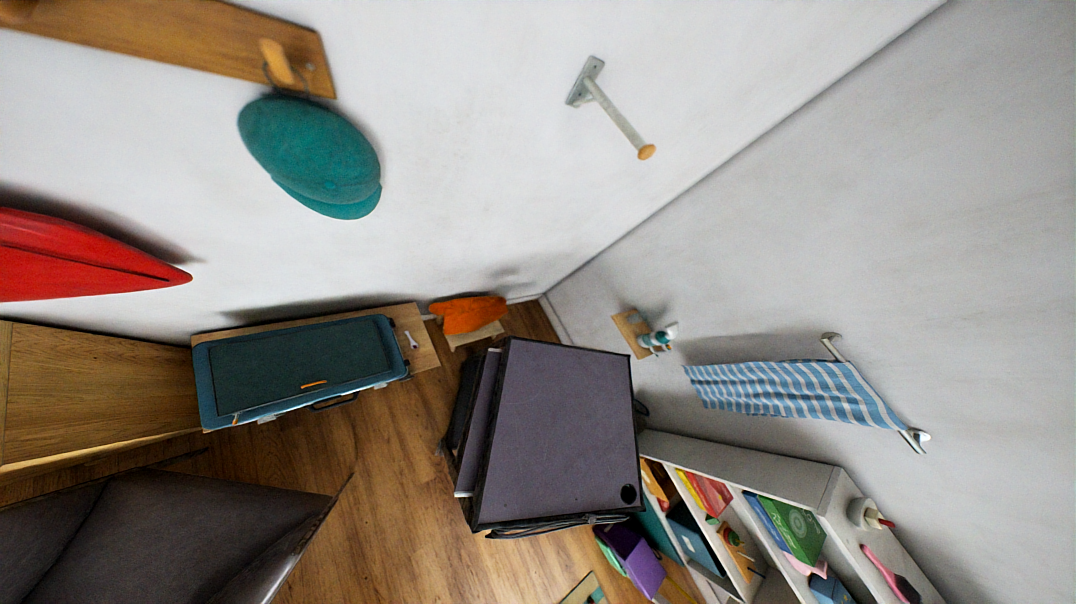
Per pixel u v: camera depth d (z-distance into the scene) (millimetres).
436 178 566
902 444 753
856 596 943
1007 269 550
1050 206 497
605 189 828
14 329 575
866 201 672
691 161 821
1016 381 580
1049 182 491
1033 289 534
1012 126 503
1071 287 504
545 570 1395
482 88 410
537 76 418
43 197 373
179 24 253
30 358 583
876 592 674
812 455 946
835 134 680
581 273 1699
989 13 489
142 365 820
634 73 464
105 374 713
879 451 797
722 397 1074
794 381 847
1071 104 458
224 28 264
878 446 796
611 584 1492
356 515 1197
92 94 289
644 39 412
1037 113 482
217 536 752
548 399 810
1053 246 506
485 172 593
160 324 810
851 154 669
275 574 627
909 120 589
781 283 867
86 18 235
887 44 582
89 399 659
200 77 302
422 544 1243
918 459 736
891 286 682
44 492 908
